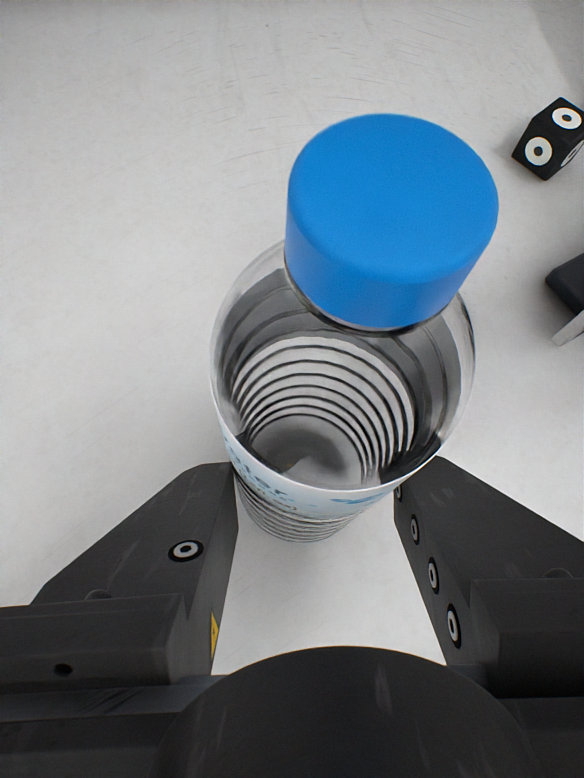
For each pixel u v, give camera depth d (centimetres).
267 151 30.0
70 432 22.7
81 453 22.4
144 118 30.6
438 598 11.4
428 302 6.2
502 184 29.9
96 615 8.7
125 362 24.2
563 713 7.1
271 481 10.5
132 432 22.9
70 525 21.2
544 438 23.8
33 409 23.1
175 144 29.9
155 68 32.3
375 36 34.6
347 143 6.2
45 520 21.2
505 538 11.2
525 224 28.8
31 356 24.1
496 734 5.9
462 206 5.9
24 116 30.1
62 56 32.2
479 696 6.4
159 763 6.4
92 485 21.9
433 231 5.7
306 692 5.9
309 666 6.2
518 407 24.3
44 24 33.3
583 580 8.8
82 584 10.6
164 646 7.9
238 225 27.8
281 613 20.3
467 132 31.5
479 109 32.3
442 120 31.8
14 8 33.7
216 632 11.8
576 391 24.8
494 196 6.0
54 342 24.4
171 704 7.7
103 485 21.9
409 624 20.4
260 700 6.0
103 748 7.0
